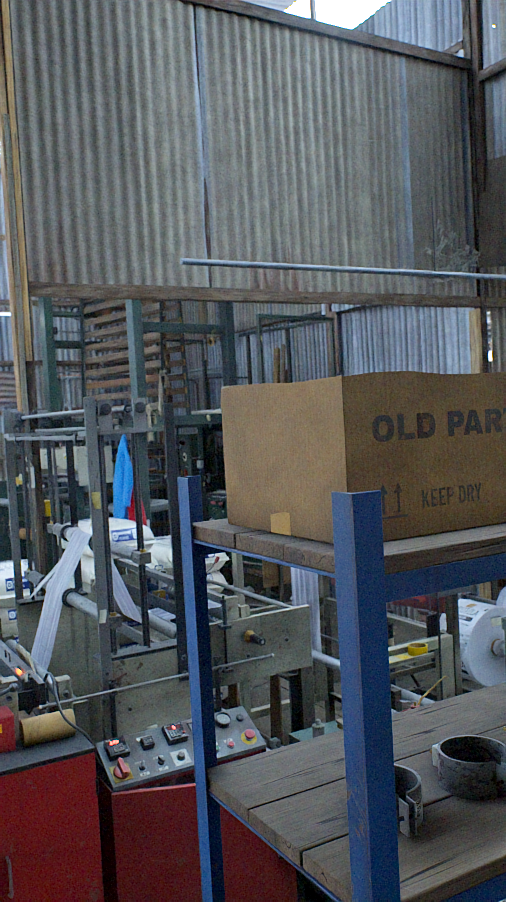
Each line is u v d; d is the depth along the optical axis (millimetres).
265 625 3221
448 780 1121
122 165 4501
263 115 4999
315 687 4704
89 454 2846
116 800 2670
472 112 5916
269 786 1173
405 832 1008
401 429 958
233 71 4877
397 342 6920
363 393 931
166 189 4634
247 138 4931
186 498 1196
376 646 856
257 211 4963
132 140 4536
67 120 4328
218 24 4823
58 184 4303
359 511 843
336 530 867
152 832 2690
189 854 2709
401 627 6801
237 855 2730
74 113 4353
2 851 2497
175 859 2703
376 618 856
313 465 978
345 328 7568
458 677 3797
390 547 913
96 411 2866
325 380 945
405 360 6856
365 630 849
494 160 5827
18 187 4062
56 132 4293
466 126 5927
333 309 7598
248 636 3147
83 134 4371
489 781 1098
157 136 4617
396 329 6919
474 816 1056
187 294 4683
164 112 4627
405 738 1317
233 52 4871
